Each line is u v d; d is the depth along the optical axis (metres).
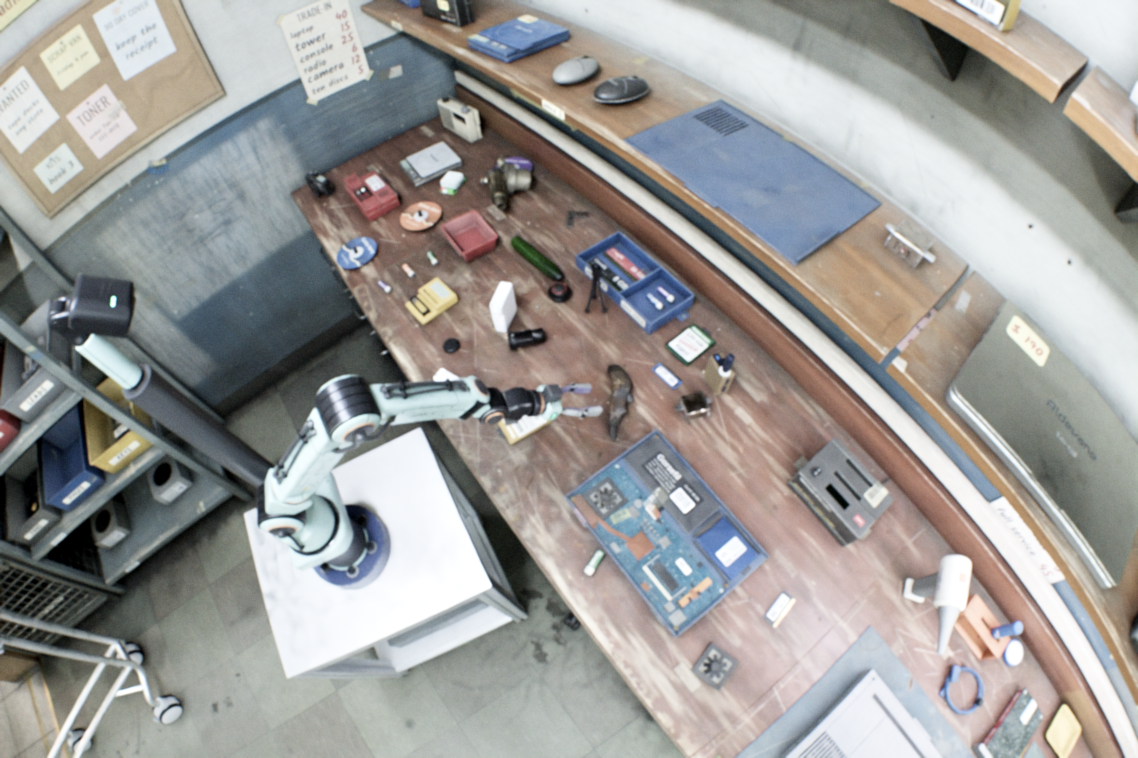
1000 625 0.684
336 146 1.517
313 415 0.589
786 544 0.898
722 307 1.137
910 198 0.602
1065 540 0.387
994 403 0.444
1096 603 0.346
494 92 1.419
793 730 0.743
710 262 1.115
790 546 0.896
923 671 0.750
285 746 1.425
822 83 0.609
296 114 1.348
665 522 0.928
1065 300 0.452
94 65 0.834
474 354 1.154
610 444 1.026
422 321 1.197
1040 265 0.466
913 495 0.887
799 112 0.678
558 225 1.323
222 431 0.692
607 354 1.123
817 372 0.973
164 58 0.958
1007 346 0.474
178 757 1.396
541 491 0.993
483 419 0.796
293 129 1.380
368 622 0.941
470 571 0.975
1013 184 0.445
